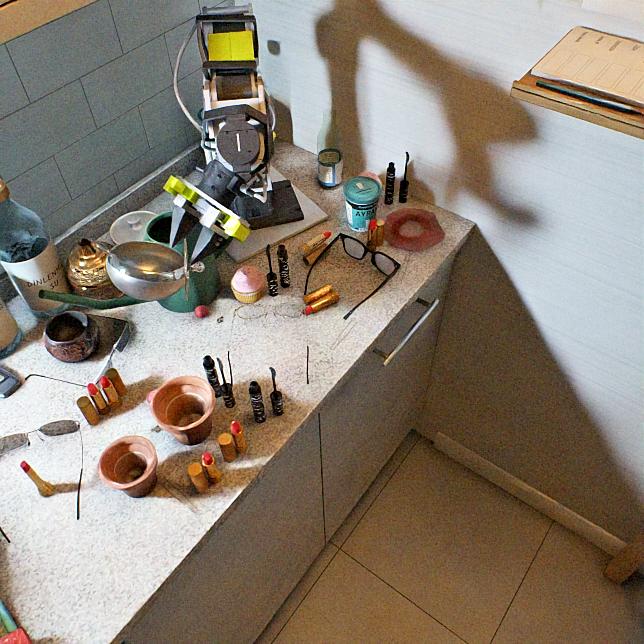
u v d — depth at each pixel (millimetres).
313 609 1617
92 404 934
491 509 1780
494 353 1468
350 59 1173
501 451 1722
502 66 996
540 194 1106
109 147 1168
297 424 948
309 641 1568
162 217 1047
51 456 922
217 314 1096
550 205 1108
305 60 1244
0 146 992
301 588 1651
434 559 1692
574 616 1593
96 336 1021
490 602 1618
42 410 975
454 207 1251
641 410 1294
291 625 1593
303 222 1236
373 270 1158
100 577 807
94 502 874
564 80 791
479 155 1133
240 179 855
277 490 1094
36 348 1056
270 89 1360
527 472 1710
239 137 788
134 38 1103
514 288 1292
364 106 1226
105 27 1047
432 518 1767
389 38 1091
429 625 1586
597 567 1670
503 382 1518
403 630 1580
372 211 1188
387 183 1239
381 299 1111
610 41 850
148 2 1093
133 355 1041
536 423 1542
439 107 1119
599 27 871
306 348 1043
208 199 856
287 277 1115
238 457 914
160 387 900
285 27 1221
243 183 862
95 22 1028
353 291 1125
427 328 1429
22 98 985
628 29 850
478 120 1087
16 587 802
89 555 826
